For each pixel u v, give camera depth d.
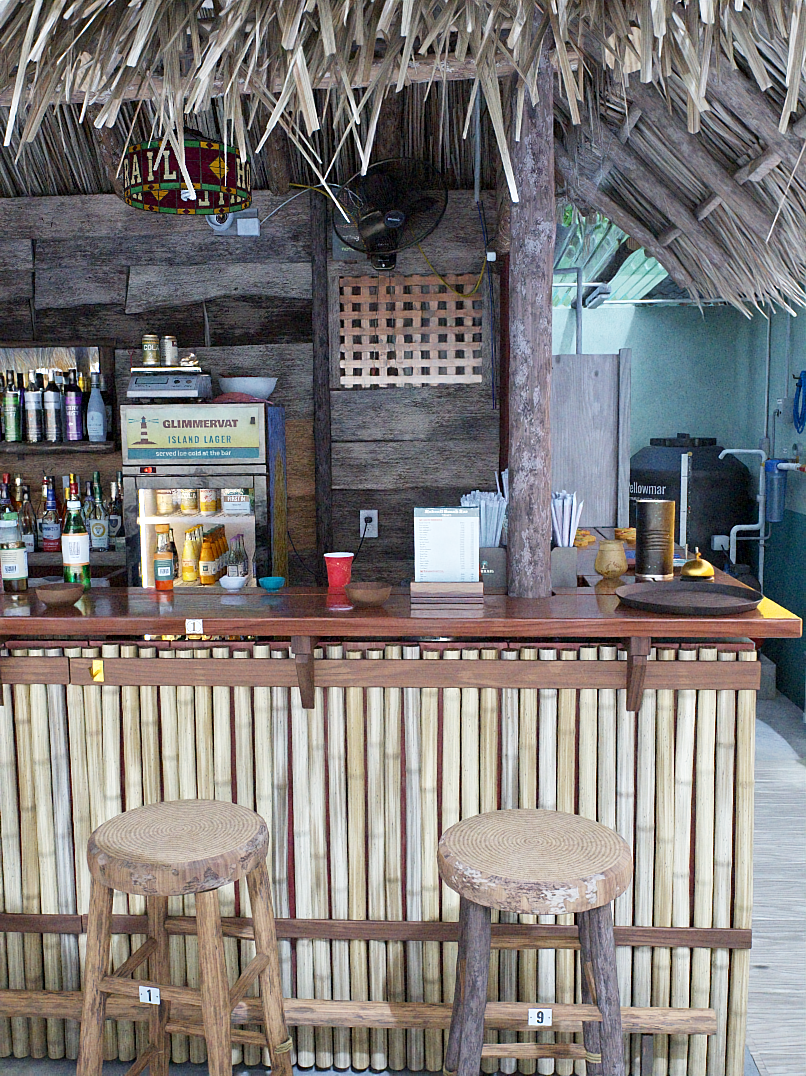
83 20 1.408
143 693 2.408
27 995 2.410
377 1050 2.471
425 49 1.299
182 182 3.178
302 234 4.488
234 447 3.884
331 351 4.524
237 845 1.917
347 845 2.456
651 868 2.379
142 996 1.900
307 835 2.426
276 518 4.152
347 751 2.406
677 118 2.995
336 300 4.496
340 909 2.436
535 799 2.383
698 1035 2.411
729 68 2.484
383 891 2.432
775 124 2.500
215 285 4.535
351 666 2.354
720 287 4.018
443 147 4.467
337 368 4.531
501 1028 2.322
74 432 4.425
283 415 4.394
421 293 4.516
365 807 2.442
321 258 4.428
